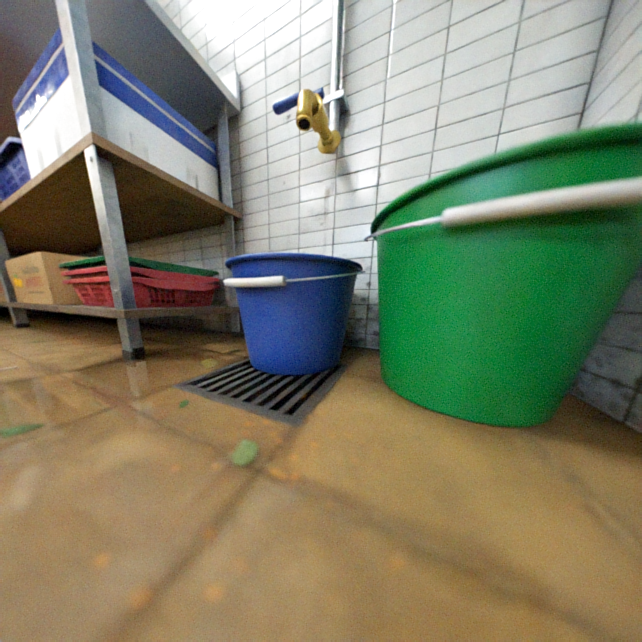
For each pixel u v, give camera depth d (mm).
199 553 90
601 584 82
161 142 416
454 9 326
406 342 218
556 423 193
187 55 394
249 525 102
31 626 70
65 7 266
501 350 165
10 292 700
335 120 401
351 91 408
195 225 620
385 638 68
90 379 279
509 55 310
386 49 372
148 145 397
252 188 549
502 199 129
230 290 592
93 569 84
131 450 151
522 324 155
